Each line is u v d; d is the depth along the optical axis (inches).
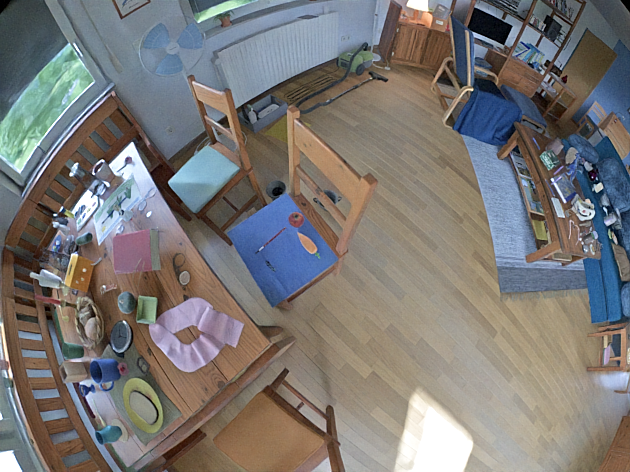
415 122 70.32
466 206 58.58
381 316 49.91
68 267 21.23
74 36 14.67
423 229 56.53
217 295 23.51
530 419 35.68
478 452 35.33
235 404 43.92
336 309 50.85
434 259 53.77
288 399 44.40
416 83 80.04
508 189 60.47
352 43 81.93
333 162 23.41
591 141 56.08
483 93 50.05
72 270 21.05
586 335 40.74
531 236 54.53
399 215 58.01
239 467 37.96
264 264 36.35
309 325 49.87
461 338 46.90
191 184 41.23
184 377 20.47
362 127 69.17
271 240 37.39
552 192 40.11
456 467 34.70
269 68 63.24
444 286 51.41
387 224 57.25
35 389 15.50
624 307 24.69
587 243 34.40
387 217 57.90
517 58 60.86
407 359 46.32
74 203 40.91
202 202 39.67
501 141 59.43
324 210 58.93
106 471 17.77
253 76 61.50
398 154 64.99
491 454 34.21
